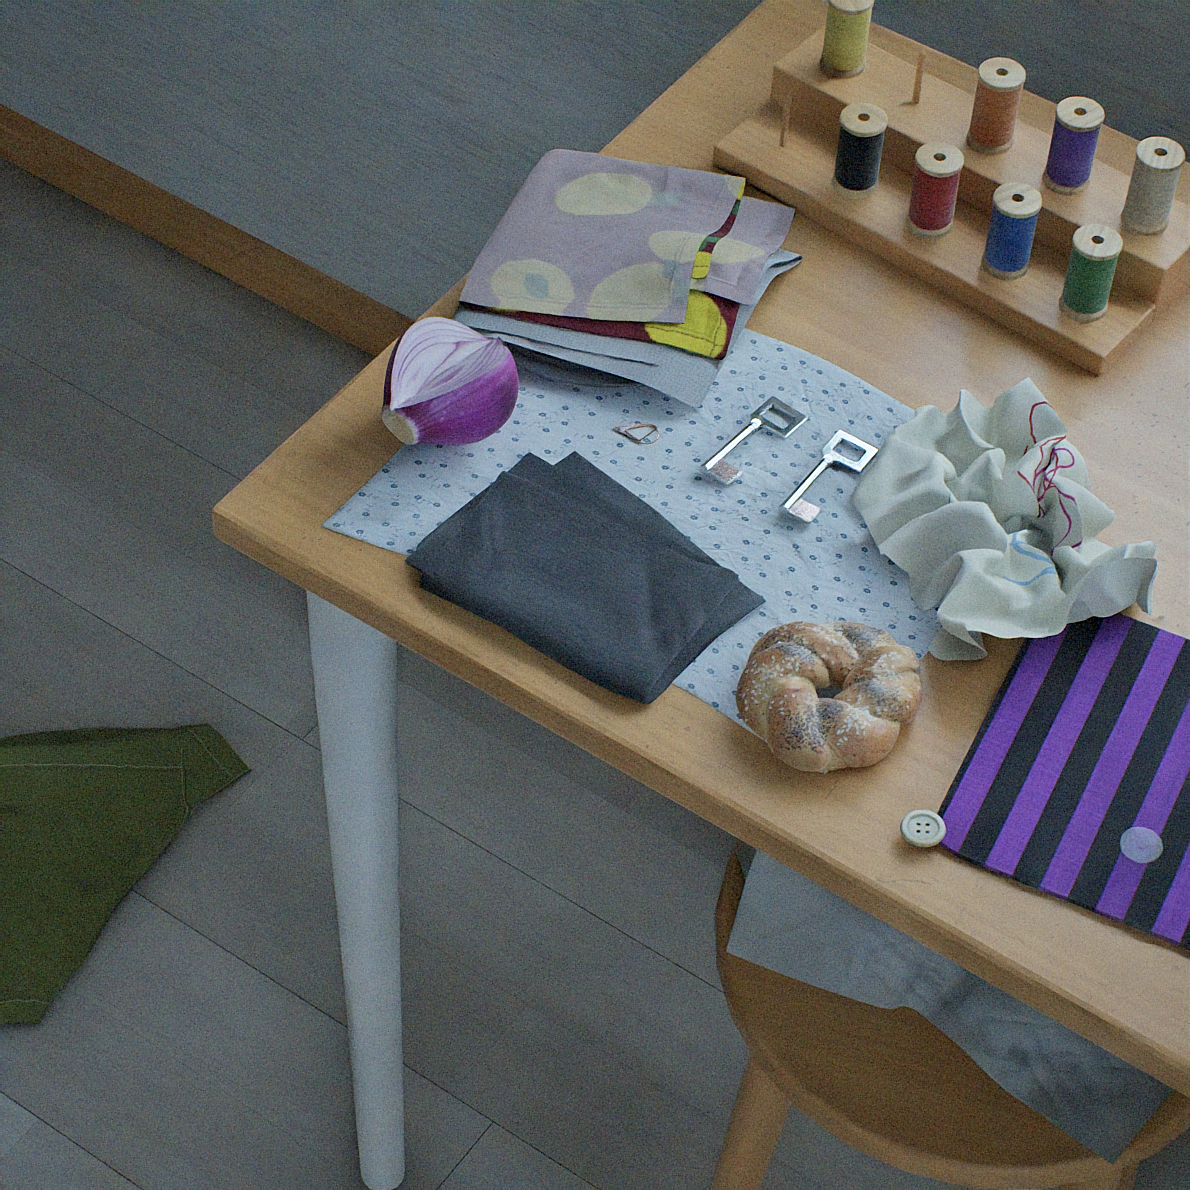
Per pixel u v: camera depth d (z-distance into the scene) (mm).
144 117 2586
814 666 1388
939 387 1551
